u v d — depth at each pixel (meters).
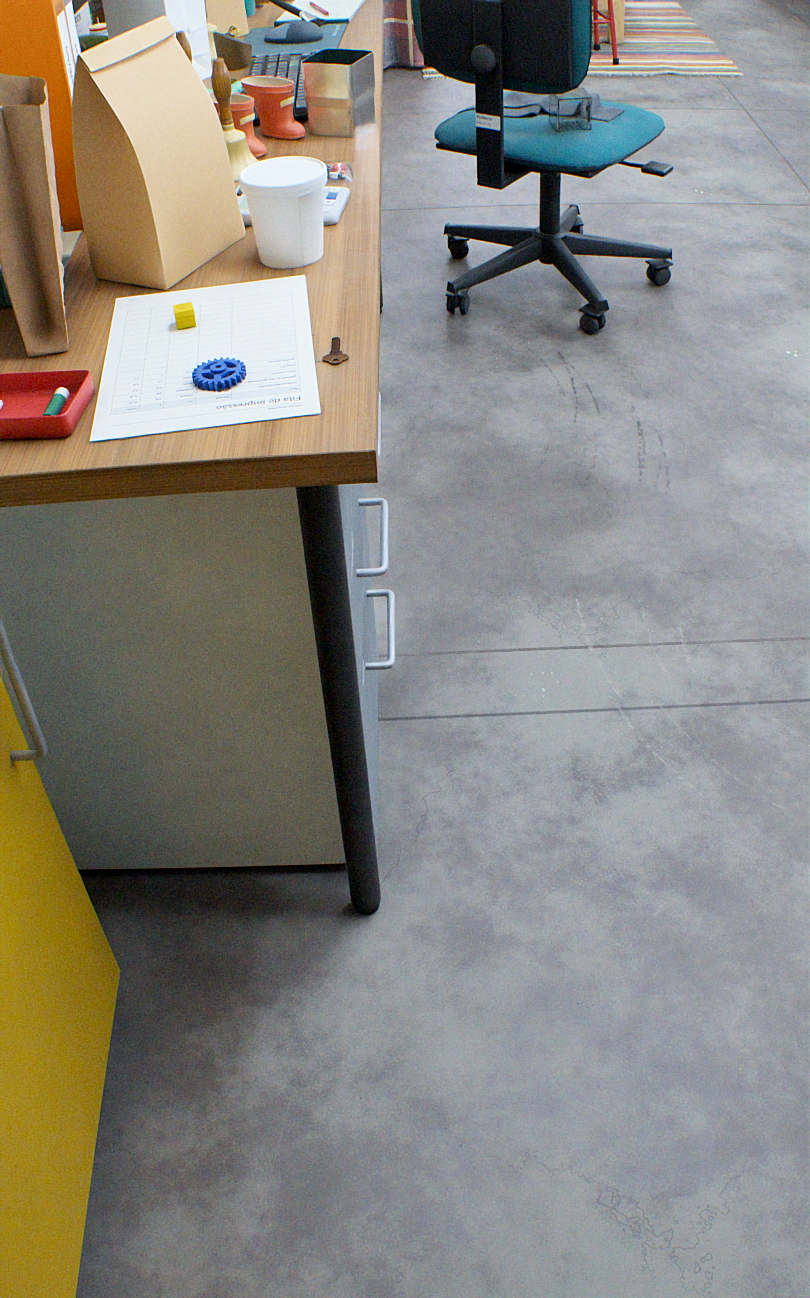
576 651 1.895
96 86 1.145
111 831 1.542
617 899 1.552
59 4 1.231
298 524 1.199
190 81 1.214
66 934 1.227
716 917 1.522
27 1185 1.037
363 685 1.454
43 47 1.238
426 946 1.516
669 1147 1.297
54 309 1.150
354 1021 1.441
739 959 1.473
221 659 1.328
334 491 1.092
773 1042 1.384
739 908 1.529
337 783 1.375
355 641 1.338
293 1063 1.402
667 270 2.790
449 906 1.559
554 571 2.039
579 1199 1.260
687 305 2.739
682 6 5.006
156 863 1.591
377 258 1.289
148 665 1.333
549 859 1.606
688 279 2.843
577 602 1.979
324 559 1.137
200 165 1.246
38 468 1.016
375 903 1.539
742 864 1.580
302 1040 1.425
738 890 1.550
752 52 4.411
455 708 1.817
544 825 1.648
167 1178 1.297
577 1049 1.398
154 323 1.200
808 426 2.344
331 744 1.330
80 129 1.167
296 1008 1.458
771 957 1.472
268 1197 1.278
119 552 1.219
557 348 2.600
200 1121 1.349
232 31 2.066
